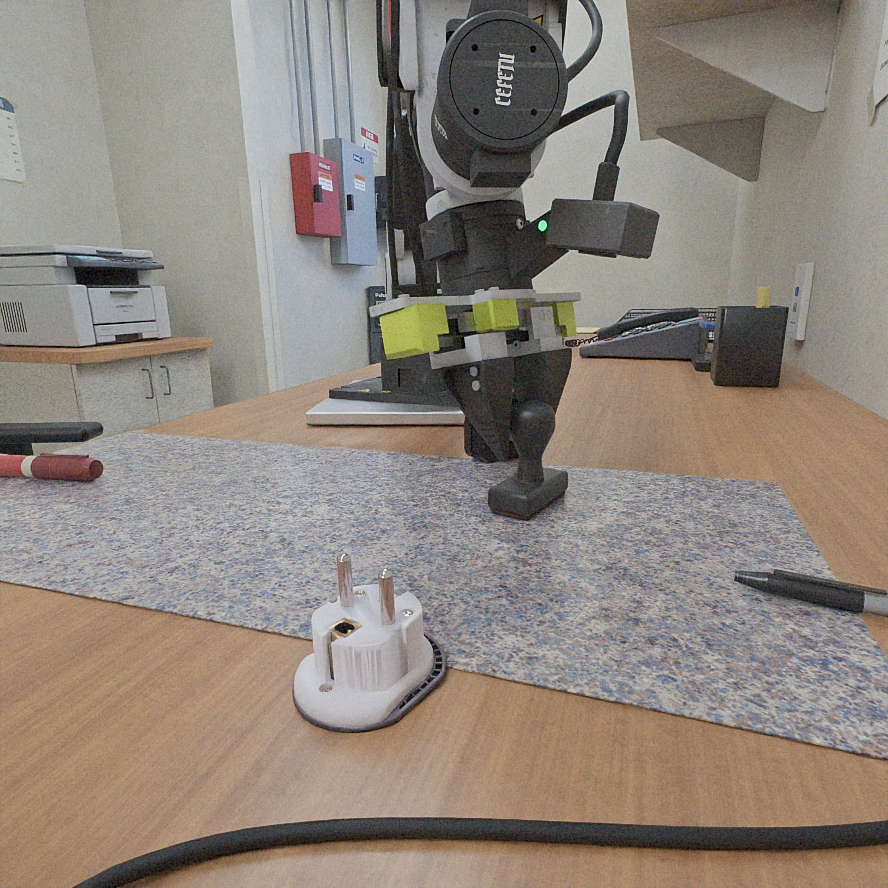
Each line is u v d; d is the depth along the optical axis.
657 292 2.000
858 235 0.706
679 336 1.036
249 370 2.622
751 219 1.542
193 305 2.637
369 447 0.507
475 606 0.247
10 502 0.385
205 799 0.158
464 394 0.336
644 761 0.168
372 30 3.558
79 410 1.920
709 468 0.432
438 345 0.295
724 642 0.220
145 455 0.490
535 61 0.257
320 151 3.103
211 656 0.220
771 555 0.290
